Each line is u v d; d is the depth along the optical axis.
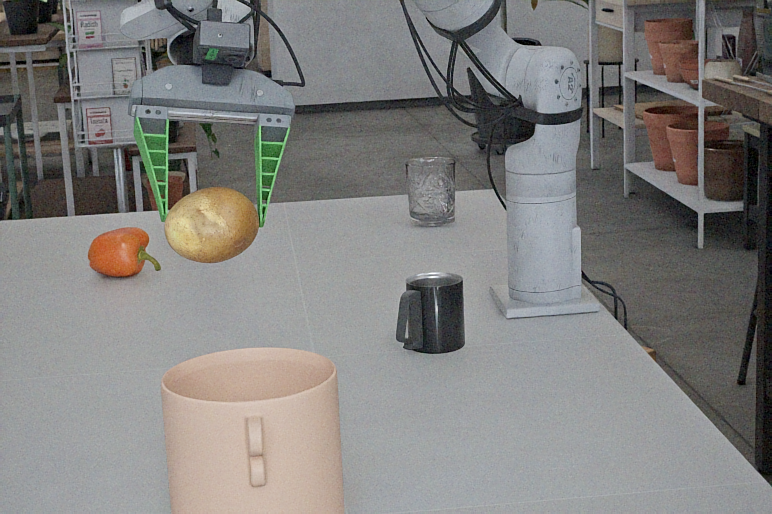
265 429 1.212
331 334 1.914
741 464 1.432
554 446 1.500
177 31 1.272
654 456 1.462
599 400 1.626
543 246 1.945
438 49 9.455
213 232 1.173
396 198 2.734
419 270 2.213
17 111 5.265
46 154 7.337
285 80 9.377
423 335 1.810
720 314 4.754
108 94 5.132
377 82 9.454
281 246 2.403
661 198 6.506
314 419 1.235
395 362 1.789
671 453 1.468
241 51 1.210
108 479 1.467
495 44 1.890
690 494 1.368
